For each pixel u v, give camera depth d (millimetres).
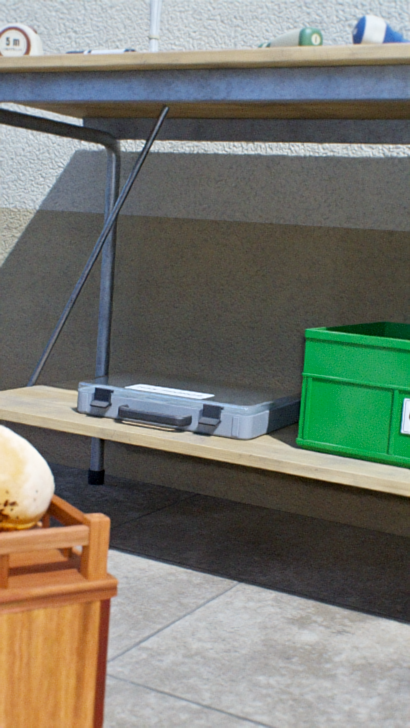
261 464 1342
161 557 1603
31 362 2199
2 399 1631
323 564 1625
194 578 1516
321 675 1207
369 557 1679
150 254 2030
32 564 906
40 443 2205
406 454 1318
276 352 1911
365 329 1557
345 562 1644
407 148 1758
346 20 1793
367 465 1326
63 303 2144
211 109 1710
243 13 1889
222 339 1965
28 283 2185
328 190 1835
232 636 1305
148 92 1345
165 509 1885
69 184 2112
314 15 1821
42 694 863
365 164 1797
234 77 1282
